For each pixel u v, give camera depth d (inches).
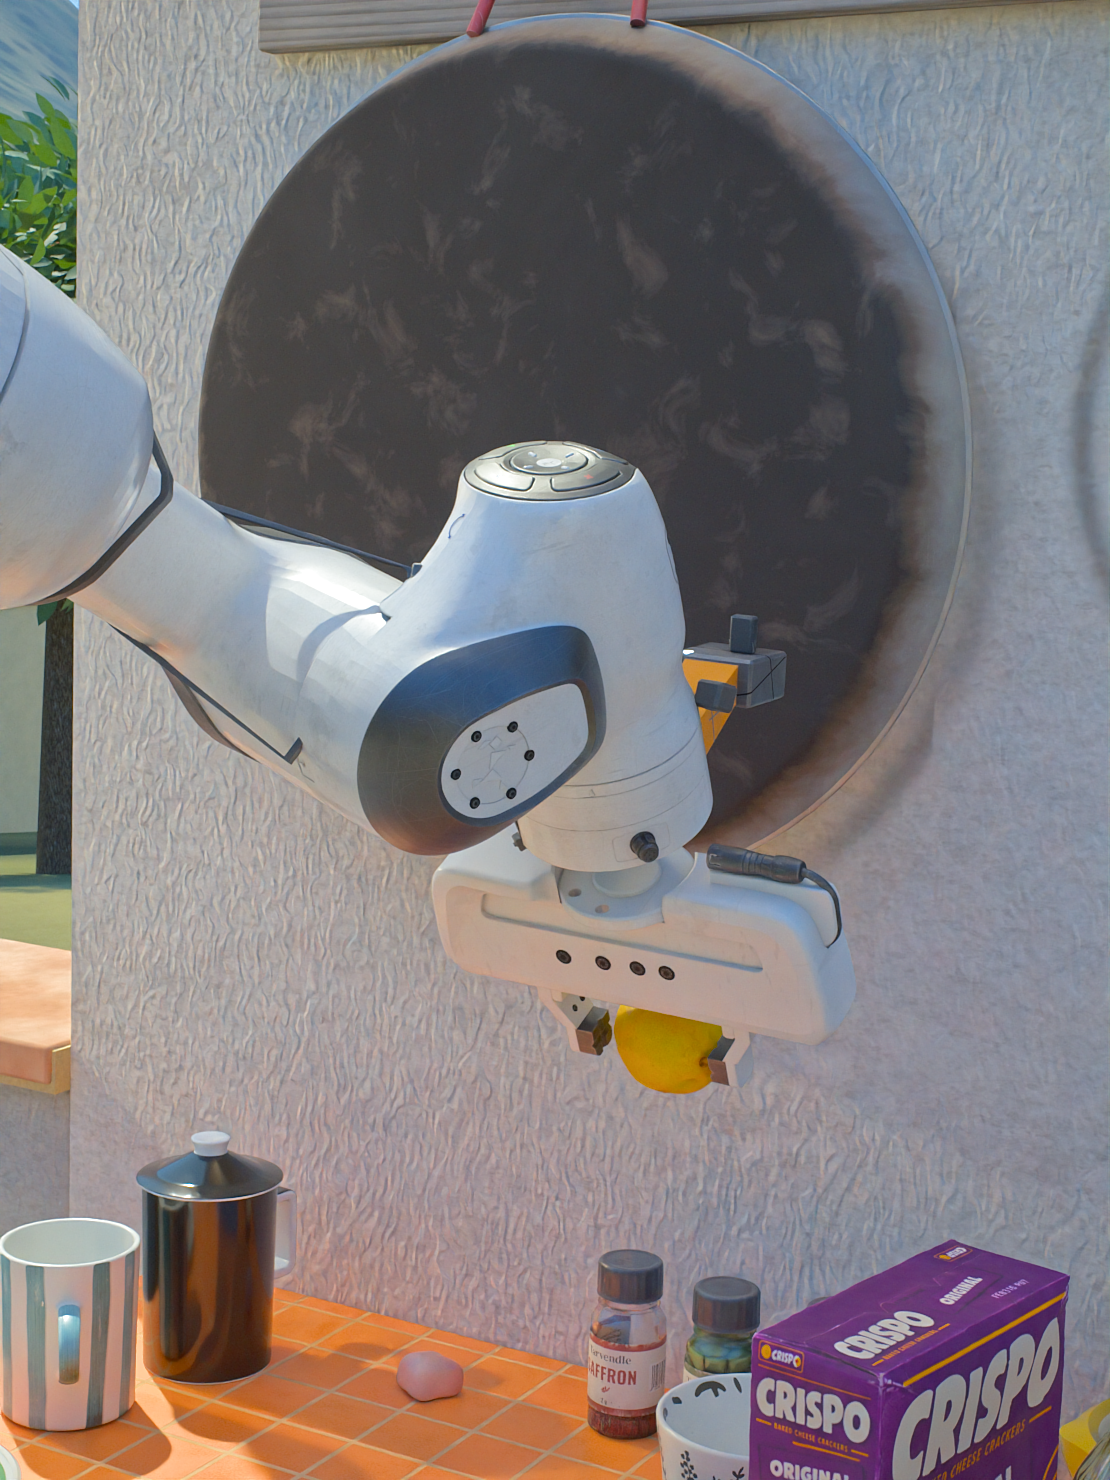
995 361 47.70
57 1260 52.66
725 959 39.22
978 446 48.05
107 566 31.54
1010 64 46.94
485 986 55.47
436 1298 57.08
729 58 47.36
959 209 47.77
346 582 35.99
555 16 49.43
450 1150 56.44
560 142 47.95
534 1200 55.36
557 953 41.06
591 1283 54.78
